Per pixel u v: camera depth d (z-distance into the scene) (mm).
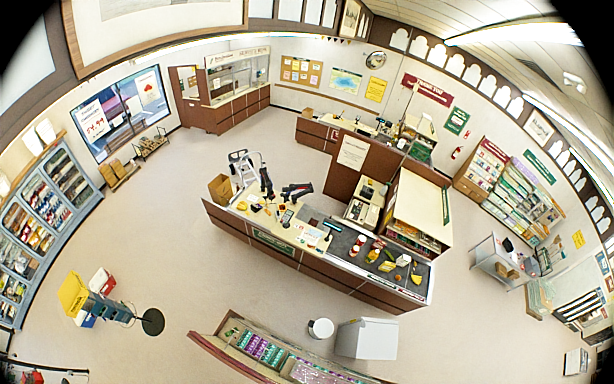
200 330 2257
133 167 3755
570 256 2086
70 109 1664
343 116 5426
